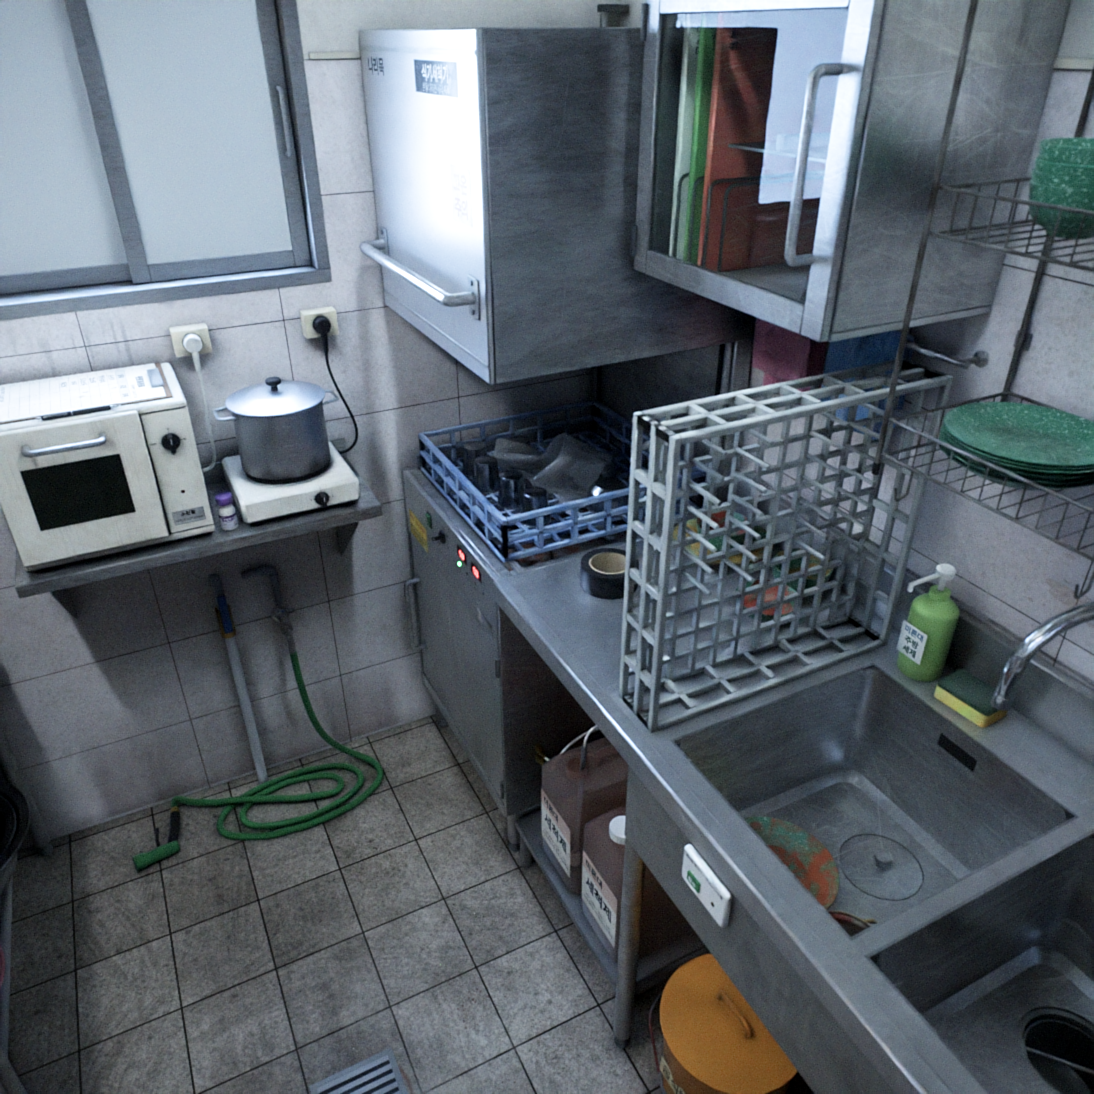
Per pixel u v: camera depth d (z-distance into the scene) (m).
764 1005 1.156
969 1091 0.897
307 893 2.105
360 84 1.769
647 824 1.354
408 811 2.325
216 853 2.209
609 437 2.278
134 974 1.925
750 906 1.119
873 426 1.395
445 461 1.982
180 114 1.694
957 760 1.381
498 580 1.730
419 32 1.443
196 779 2.367
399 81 1.578
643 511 1.964
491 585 1.784
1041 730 1.358
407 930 2.017
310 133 1.767
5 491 1.556
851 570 1.662
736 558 1.784
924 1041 0.942
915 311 1.222
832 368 1.535
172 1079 1.732
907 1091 0.915
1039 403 1.248
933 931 1.083
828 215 1.103
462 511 1.959
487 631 1.880
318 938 2.000
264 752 2.429
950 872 1.430
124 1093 1.709
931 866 1.440
